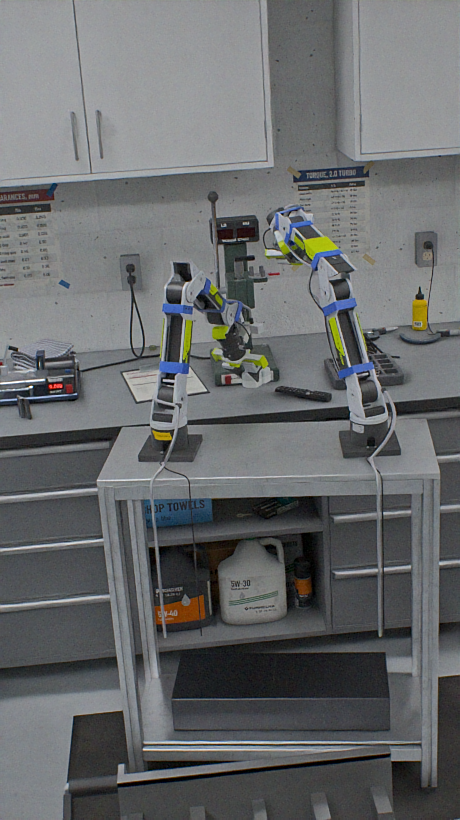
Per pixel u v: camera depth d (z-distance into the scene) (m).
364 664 2.866
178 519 3.169
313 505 3.248
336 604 3.216
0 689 3.301
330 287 2.551
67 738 3.054
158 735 2.790
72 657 3.193
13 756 2.992
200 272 2.612
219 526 3.151
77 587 3.112
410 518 3.137
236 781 1.526
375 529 3.139
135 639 3.193
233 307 2.809
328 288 2.551
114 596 2.593
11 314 3.523
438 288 3.633
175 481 2.469
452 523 3.156
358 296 3.615
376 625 3.255
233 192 3.452
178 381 2.570
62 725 3.112
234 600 3.266
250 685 2.806
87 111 3.012
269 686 2.797
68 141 3.036
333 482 2.443
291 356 3.404
